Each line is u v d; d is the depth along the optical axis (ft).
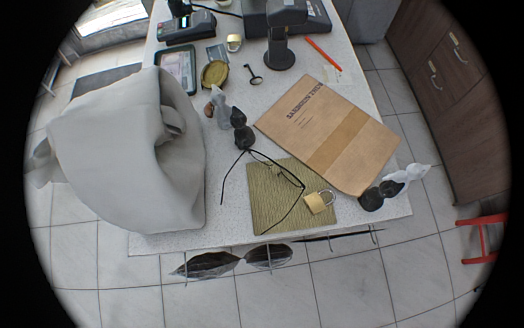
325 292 3.902
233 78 1.818
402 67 5.517
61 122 0.732
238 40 1.906
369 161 1.553
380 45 5.874
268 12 1.393
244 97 1.754
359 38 5.504
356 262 4.063
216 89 1.368
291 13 1.362
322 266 4.052
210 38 1.984
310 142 1.601
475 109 3.406
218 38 1.982
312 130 1.636
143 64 1.898
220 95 1.328
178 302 3.855
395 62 5.664
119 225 1.102
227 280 3.987
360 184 1.477
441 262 4.007
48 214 4.372
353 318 3.740
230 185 1.519
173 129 1.145
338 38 1.973
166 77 1.081
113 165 0.803
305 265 4.062
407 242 4.159
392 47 5.488
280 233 1.413
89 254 4.112
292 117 1.674
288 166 1.548
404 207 1.457
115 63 5.779
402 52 5.139
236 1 2.174
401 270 3.990
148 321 3.730
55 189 4.570
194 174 1.128
